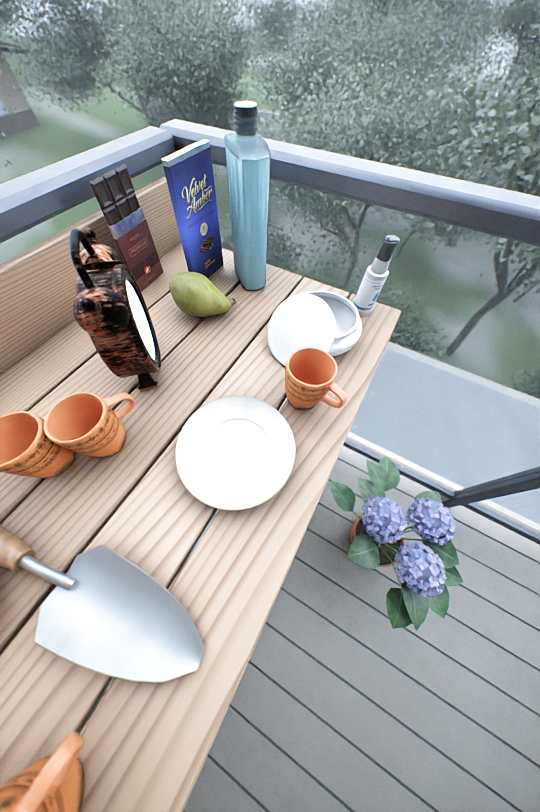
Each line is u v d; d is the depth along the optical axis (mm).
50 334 374
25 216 308
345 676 712
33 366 351
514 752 647
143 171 409
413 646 745
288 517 259
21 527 252
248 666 720
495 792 617
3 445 251
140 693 196
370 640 751
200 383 340
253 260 391
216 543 247
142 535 249
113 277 244
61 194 328
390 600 588
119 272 248
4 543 224
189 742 184
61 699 194
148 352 276
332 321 308
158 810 169
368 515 624
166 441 299
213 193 368
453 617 782
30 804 135
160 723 188
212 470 276
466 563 851
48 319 363
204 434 294
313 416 318
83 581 228
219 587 229
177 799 171
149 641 207
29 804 135
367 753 643
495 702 690
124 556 240
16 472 233
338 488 759
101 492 269
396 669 721
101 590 225
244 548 245
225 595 227
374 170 343
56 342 374
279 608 786
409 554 582
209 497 253
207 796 607
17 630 218
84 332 385
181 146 431
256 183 309
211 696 195
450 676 715
